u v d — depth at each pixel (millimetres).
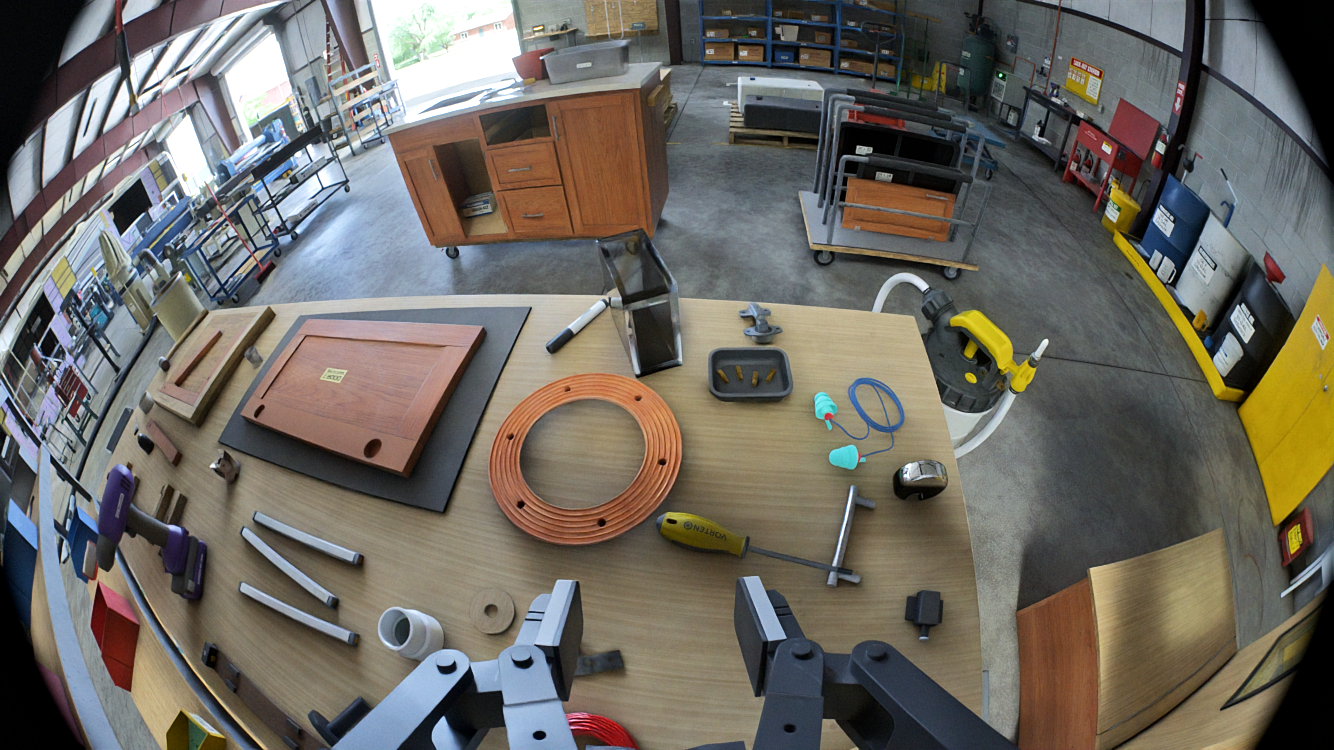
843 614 397
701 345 667
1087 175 3070
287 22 5523
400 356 676
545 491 521
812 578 428
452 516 500
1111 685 477
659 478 504
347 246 3021
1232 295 1309
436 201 2150
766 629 102
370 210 3491
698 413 585
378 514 501
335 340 729
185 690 229
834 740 308
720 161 3256
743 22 6226
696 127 3915
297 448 572
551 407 581
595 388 598
